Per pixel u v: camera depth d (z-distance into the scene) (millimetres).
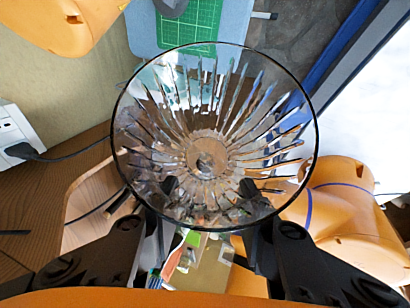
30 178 366
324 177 502
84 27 148
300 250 52
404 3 603
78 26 145
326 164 522
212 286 2203
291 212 411
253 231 71
